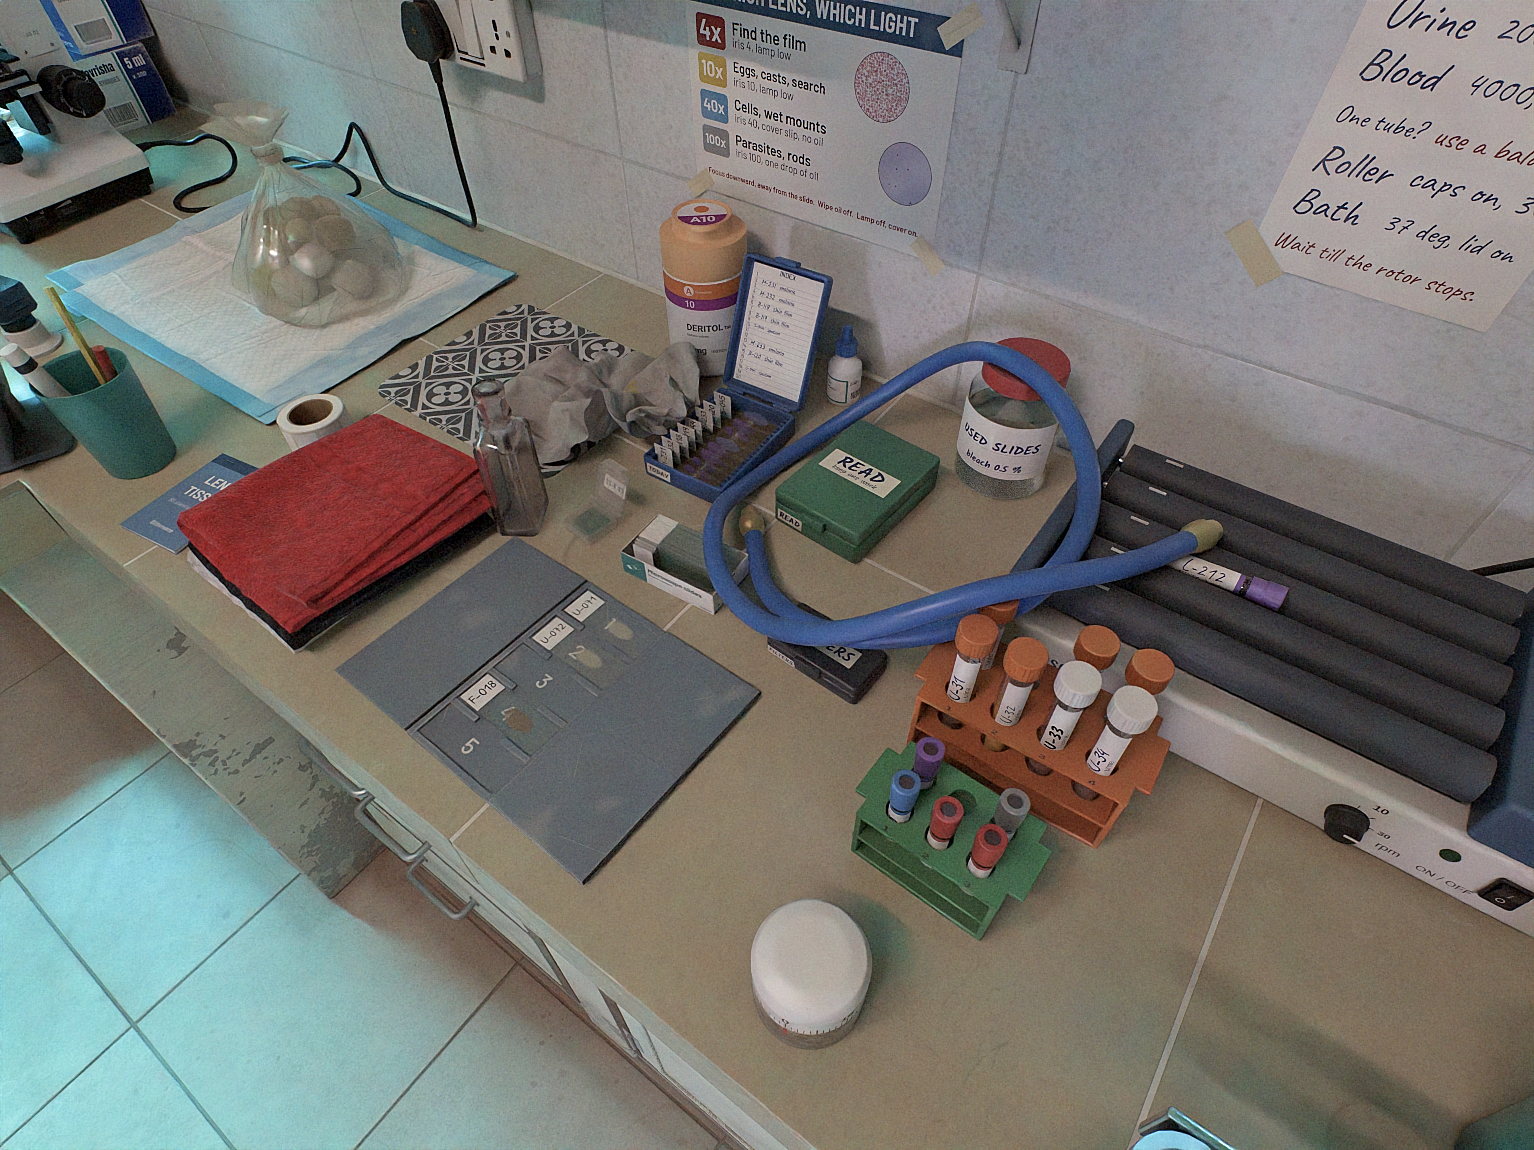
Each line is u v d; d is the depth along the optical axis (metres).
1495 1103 0.431
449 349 0.886
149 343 0.893
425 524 0.661
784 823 0.535
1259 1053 0.447
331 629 0.642
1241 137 0.544
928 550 0.690
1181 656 0.512
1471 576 0.537
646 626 0.636
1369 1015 0.458
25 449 0.769
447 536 0.669
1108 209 0.620
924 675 0.534
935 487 0.740
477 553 0.693
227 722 1.070
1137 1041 0.451
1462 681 0.494
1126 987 0.469
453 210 1.094
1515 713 0.474
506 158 0.979
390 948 1.340
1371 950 0.481
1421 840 0.477
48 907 1.388
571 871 0.509
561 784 0.547
